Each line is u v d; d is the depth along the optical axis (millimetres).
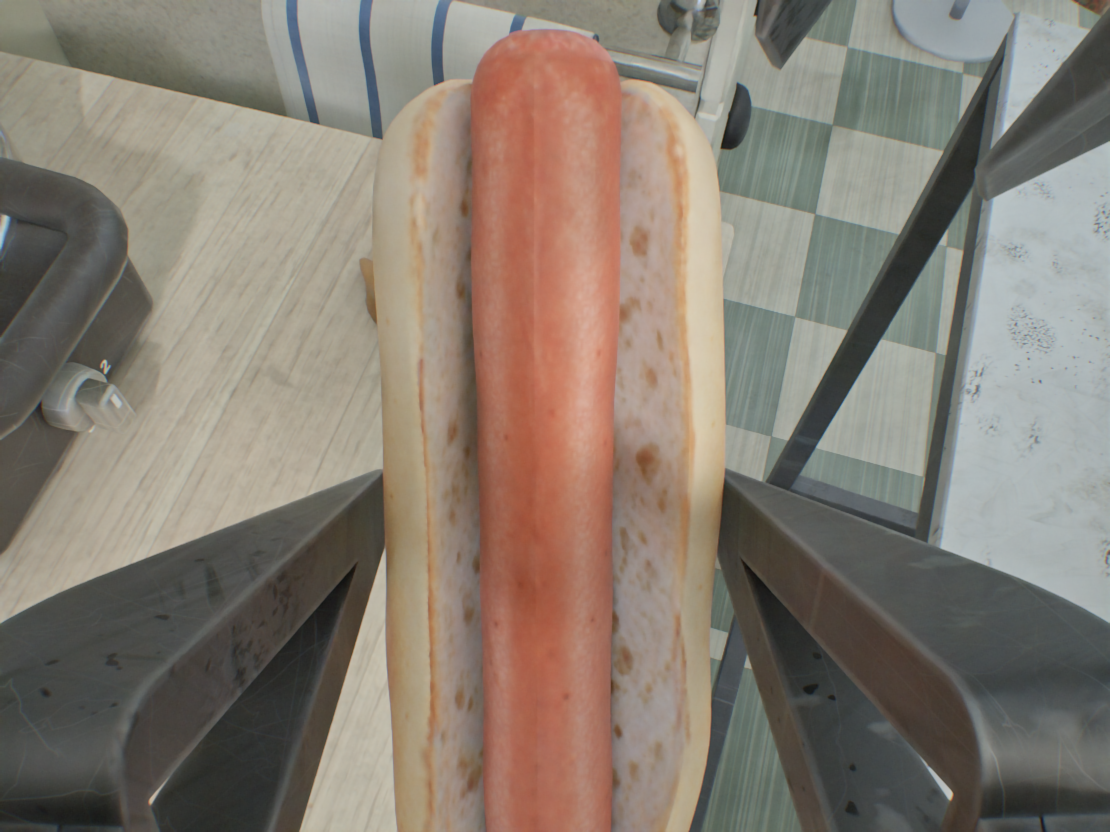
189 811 103
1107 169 540
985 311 485
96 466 321
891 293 834
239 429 330
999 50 628
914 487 1350
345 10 607
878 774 106
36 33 801
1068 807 70
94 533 309
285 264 367
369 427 332
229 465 323
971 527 425
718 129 749
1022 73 578
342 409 336
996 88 607
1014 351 473
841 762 107
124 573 96
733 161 1654
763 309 1497
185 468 322
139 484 318
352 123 684
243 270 364
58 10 791
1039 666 74
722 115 759
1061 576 414
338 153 396
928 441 1389
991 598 88
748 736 1171
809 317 1493
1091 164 541
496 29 593
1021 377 466
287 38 631
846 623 94
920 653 78
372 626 297
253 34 753
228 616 87
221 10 740
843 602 94
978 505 430
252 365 343
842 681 115
